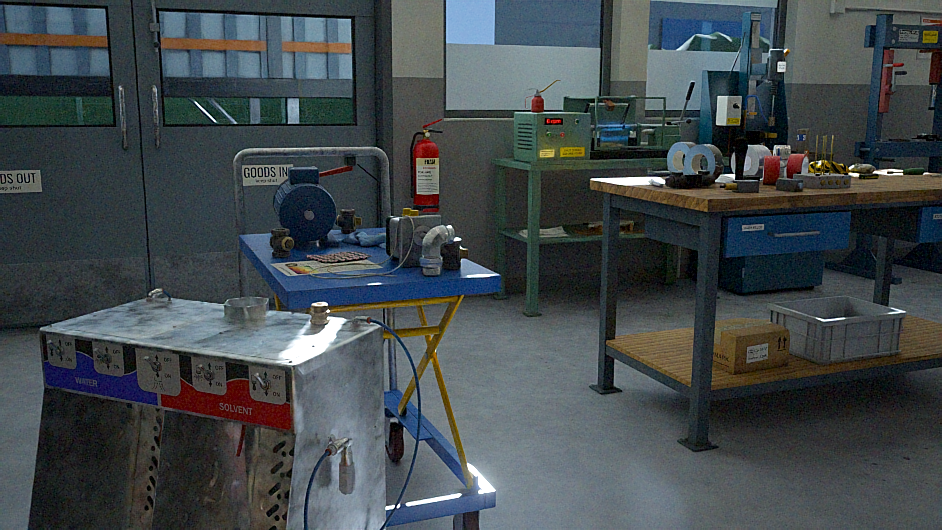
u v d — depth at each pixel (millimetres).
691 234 2979
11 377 3634
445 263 2080
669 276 5551
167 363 1170
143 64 4395
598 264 5465
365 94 4848
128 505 1454
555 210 5281
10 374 3673
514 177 5139
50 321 4447
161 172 4519
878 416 3235
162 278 4614
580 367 3812
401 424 2795
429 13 4770
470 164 5019
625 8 5215
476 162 5031
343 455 1178
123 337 1211
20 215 4308
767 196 2803
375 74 4857
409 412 2672
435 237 1982
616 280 3419
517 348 4099
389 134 4809
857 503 2532
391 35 4715
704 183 3077
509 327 4478
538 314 4707
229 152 4629
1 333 4301
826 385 3587
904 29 5521
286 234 2215
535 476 2702
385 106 4772
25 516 2426
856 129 6057
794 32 5728
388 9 4683
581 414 3239
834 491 2609
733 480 2681
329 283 1913
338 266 2107
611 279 3410
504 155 5090
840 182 3076
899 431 3088
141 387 1197
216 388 1142
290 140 4738
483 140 5023
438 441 2439
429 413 3241
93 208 4428
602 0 5286
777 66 5195
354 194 4926
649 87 5519
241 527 1369
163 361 1172
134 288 4570
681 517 2441
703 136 5470
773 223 2865
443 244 2010
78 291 4469
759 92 5621
